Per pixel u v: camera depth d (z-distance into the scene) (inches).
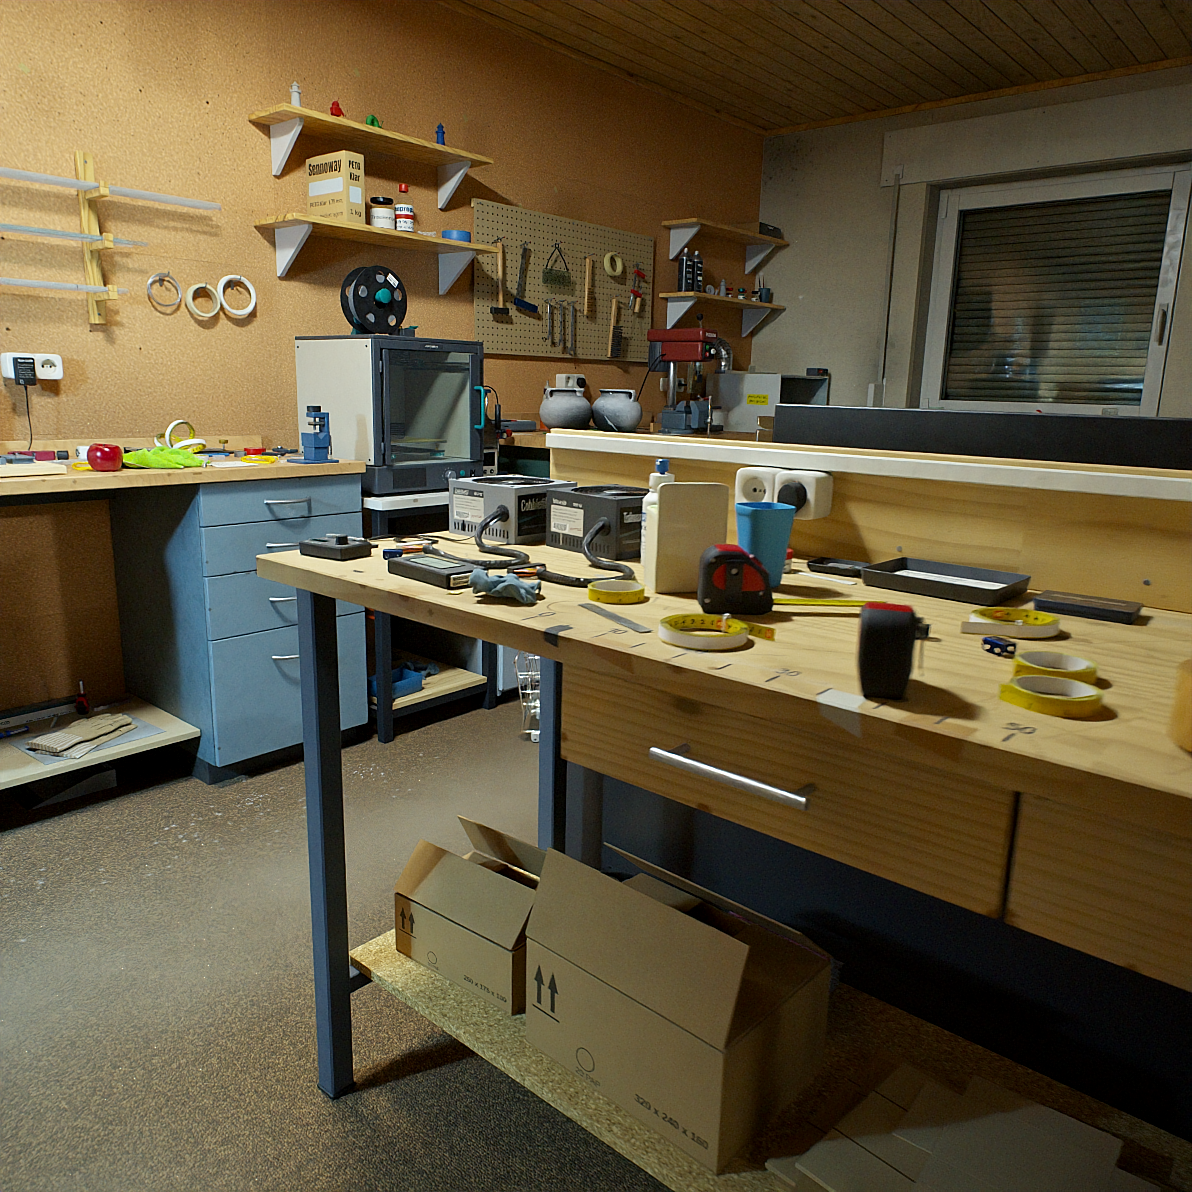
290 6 113.16
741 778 31.00
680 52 147.96
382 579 44.94
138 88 101.87
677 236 173.32
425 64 128.76
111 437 105.54
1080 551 44.52
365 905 78.07
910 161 173.23
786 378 194.88
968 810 27.49
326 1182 51.08
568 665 37.40
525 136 144.31
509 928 52.23
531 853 57.60
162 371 108.62
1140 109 148.82
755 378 178.54
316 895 54.54
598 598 41.28
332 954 55.11
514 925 52.20
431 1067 59.83
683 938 42.98
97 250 99.64
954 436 55.32
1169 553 42.12
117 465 86.79
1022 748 25.46
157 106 103.62
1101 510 43.67
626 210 164.45
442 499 111.92
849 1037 51.43
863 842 29.91
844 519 52.19
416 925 56.55
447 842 89.09
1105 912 25.40
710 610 39.62
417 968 56.51
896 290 179.34
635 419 139.75
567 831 73.86
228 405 115.29
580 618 38.40
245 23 109.43
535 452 138.23
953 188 176.28
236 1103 56.46
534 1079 47.74
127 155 102.11
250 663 98.69
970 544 47.85
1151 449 48.82
